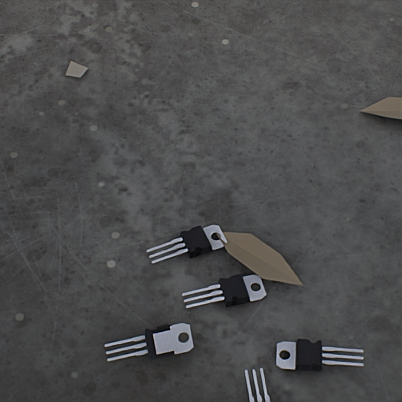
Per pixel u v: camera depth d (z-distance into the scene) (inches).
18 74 16.61
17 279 14.36
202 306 14.14
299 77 16.64
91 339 13.82
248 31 17.23
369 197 15.25
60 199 15.17
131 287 14.30
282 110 16.22
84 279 14.37
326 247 14.72
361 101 16.35
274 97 16.38
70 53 16.89
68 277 14.38
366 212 15.09
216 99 16.34
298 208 15.12
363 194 15.28
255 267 14.33
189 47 17.00
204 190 15.29
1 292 14.23
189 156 15.66
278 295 14.25
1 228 14.85
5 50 16.91
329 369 13.60
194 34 17.18
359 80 16.61
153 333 13.37
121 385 13.43
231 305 14.05
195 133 15.93
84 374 13.52
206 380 13.49
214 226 14.81
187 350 13.50
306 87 16.51
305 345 13.51
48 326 13.93
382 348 13.79
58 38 17.09
